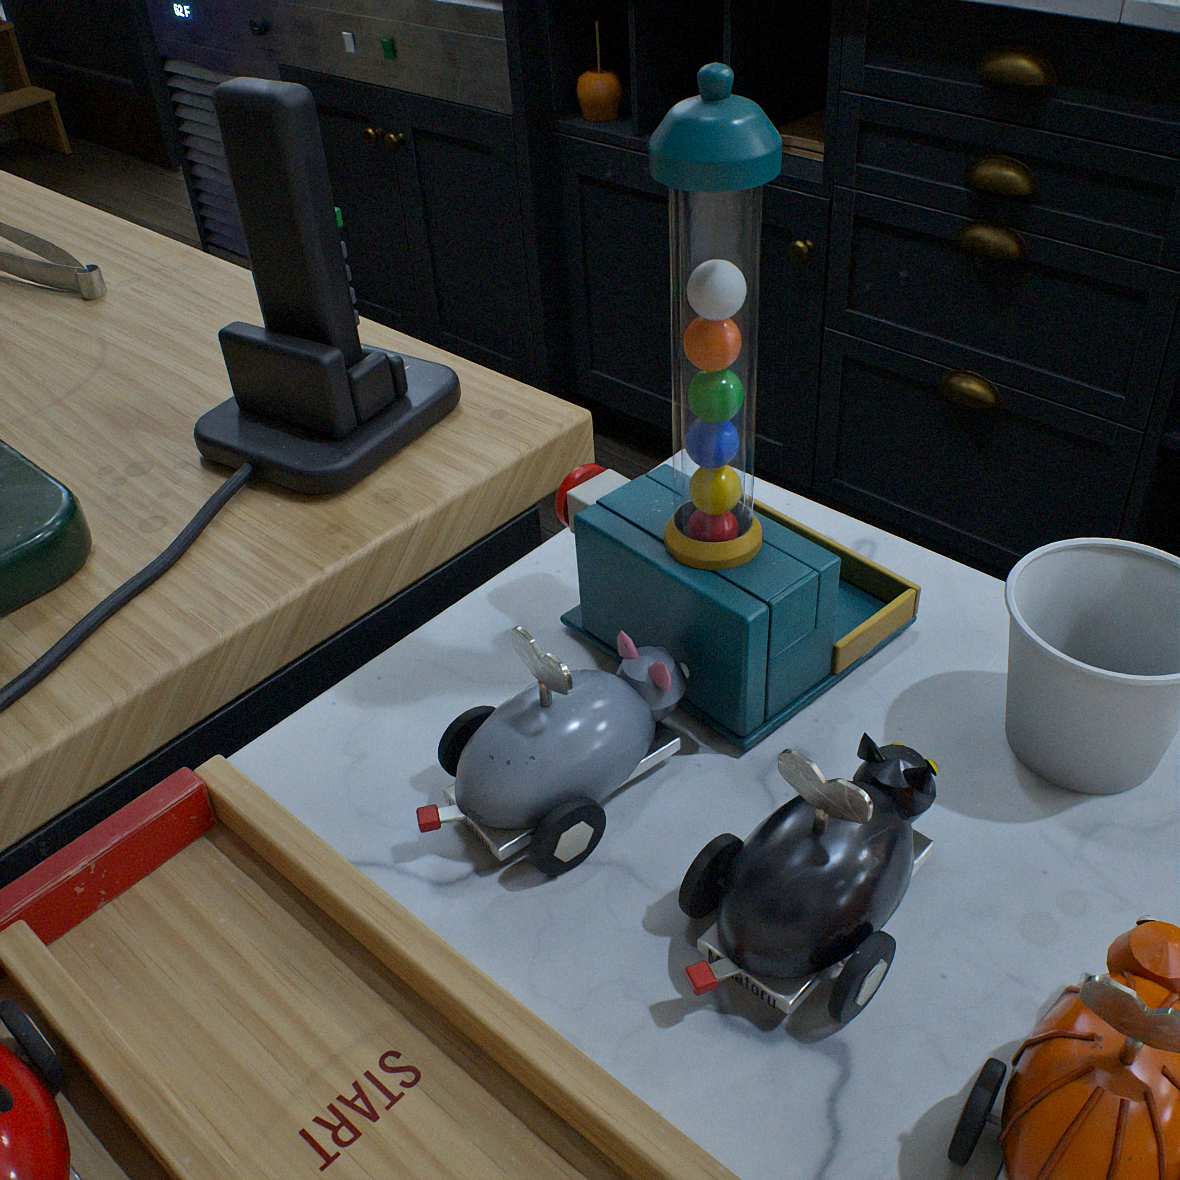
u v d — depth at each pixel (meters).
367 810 0.405
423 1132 0.307
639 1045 0.332
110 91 3.748
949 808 0.392
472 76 1.954
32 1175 0.271
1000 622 0.462
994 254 1.503
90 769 0.457
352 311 0.558
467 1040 0.327
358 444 0.558
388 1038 0.329
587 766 0.374
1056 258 1.475
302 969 0.348
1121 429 1.532
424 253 2.291
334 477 0.547
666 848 0.386
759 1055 0.327
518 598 0.491
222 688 0.493
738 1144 0.308
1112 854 0.373
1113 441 1.550
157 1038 0.332
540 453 0.588
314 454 0.554
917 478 1.817
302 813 0.406
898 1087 0.317
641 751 0.391
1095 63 1.329
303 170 0.504
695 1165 0.278
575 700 0.380
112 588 0.511
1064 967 0.343
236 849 0.385
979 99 1.438
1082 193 1.418
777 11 1.697
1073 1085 0.273
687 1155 0.280
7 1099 0.279
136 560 0.527
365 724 0.438
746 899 0.328
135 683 0.463
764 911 0.323
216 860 0.381
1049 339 1.547
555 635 0.471
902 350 1.716
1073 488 1.636
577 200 2.003
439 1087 0.317
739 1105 0.316
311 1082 0.319
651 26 1.771
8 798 0.434
